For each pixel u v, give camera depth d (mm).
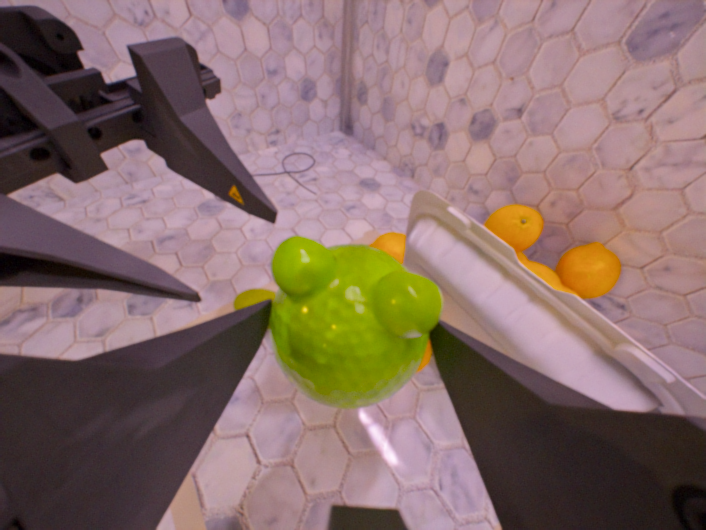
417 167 521
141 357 50
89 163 96
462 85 374
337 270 86
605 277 292
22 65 73
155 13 336
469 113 384
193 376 59
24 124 82
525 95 317
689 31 205
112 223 391
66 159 91
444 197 499
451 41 358
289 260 76
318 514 210
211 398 68
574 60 268
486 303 136
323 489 220
